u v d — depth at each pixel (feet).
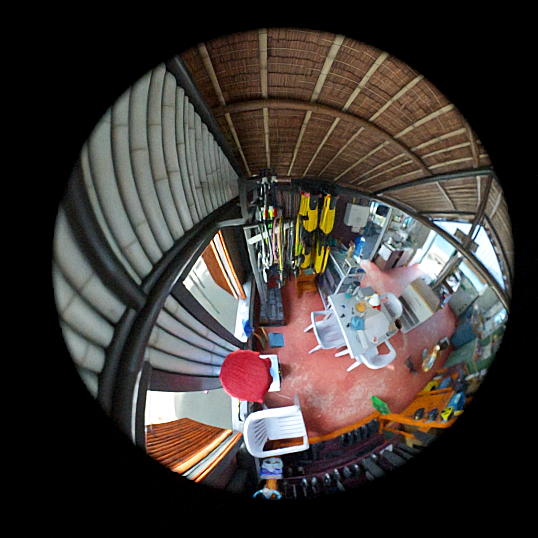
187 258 1.378
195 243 1.600
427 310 3.093
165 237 1.056
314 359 4.755
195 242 1.606
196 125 0.931
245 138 2.459
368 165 3.459
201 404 2.281
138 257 0.633
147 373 0.319
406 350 3.684
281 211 6.331
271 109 1.404
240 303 4.898
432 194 3.036
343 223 7.690
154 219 0.832
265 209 2.918
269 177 2.689
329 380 3.774
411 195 4.871
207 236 2.019
